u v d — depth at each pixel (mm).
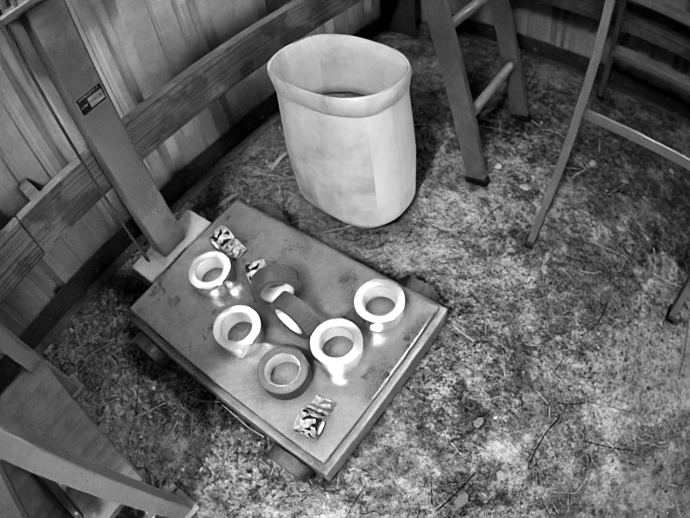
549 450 1010
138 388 1270
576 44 1785
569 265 1303
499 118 1721
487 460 1028
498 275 1323
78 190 1119
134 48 1248
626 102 1715
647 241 1302
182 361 1164
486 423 1084
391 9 2099
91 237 1445
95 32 1110
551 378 1118
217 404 1216
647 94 1692
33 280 1312
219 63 1312
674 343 1090
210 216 1619
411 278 1238
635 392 1041
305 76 1364
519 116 1679
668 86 1593
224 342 1098
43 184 1206
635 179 1457
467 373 1170
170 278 1294
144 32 1245
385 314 1084
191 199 1685
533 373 1136
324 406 1023
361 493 1031
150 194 1197
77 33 804
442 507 980
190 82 1262
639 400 1025
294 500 1041
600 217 1386
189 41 1405
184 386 1258
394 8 2083
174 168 1663
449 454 1055
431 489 1011
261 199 1629
